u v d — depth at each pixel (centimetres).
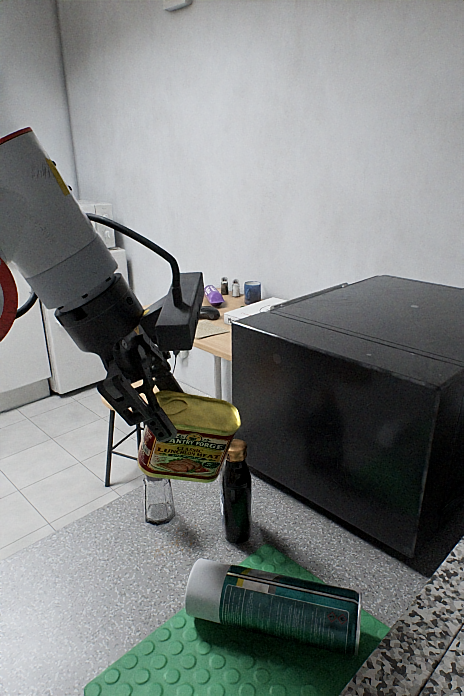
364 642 53.1
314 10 180.1
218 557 64.9
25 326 275.0
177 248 274.8
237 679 49.5
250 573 54.2
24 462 238.6
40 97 303.3
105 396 45.2
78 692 48.7
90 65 287.4
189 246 266.9
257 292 224.1
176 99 243.8
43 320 284.3
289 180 208.2
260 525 70.4
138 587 60.5
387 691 34.0
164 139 258.2
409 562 63.8
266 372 71.8
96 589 60.2
